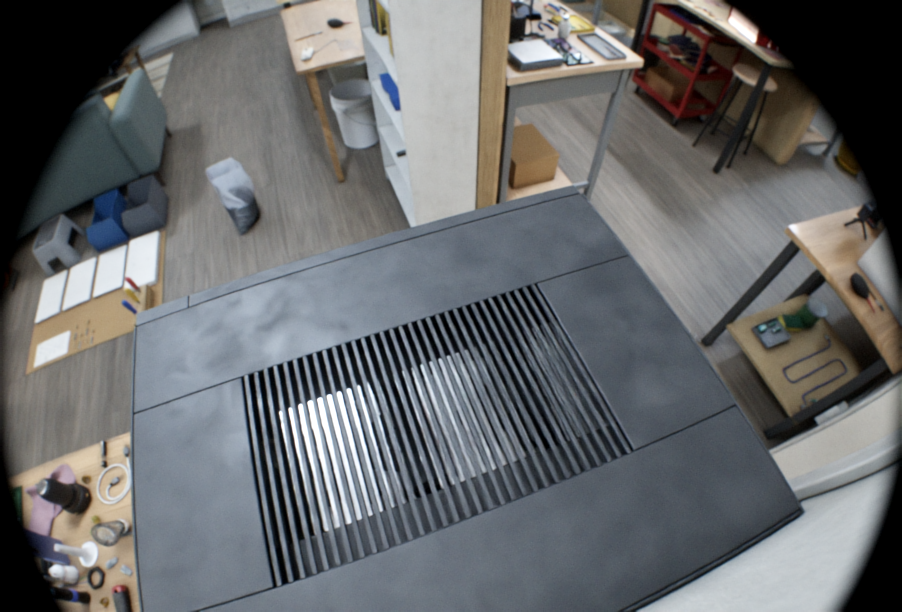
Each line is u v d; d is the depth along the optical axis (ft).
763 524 1.066
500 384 1.297
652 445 1.190
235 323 1.437
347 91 8.419
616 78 5.558
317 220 7.764
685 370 1.304
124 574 2.556
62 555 2.525
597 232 1.602
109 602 2.456
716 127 8.813
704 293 6.733
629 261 1.528
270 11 13.557
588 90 5.612
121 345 6.539
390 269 1.535
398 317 1.430
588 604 0.998
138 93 7.547
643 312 1.416
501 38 4.482
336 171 8.035
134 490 1.156
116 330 6.680
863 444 3.623
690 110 8.965
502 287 1.481
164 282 7.173
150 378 1.340
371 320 1.427
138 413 1.278
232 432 1.241
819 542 0.754
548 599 1.008
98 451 2.993
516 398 1.273
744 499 1.102
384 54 5.166
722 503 1.101
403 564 1.057
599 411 1.407
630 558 1.046
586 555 1.055
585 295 1.455
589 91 5.632
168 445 1.224
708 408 1.239
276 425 1.250
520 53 5.050
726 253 7.169
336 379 1.601
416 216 6.521
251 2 12.888
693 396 1.260
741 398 5.804
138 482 1.167
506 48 4.610
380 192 8.092
